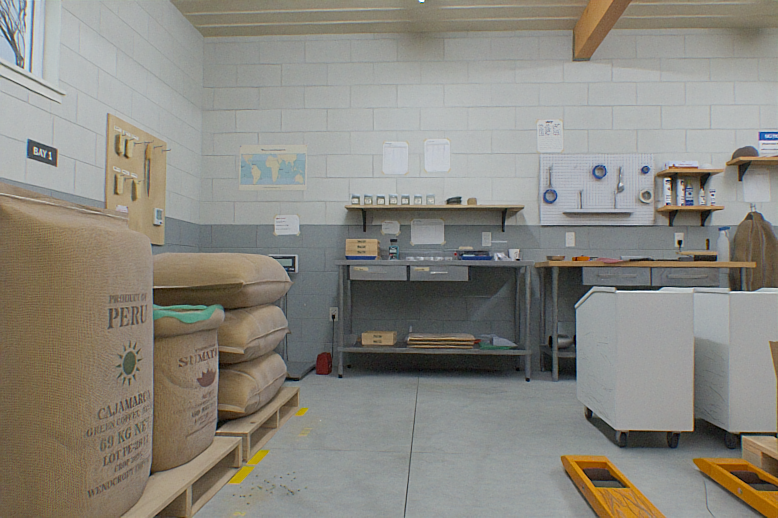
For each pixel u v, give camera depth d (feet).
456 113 16.383
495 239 16.193
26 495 4.223
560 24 15.928
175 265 8.426
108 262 4.771
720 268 15.767
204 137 16.839
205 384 6.789
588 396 9.819
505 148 16.260
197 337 6.616
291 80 16.727
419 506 6.360
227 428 8.020
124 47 12.517
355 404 11.495
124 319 4.988
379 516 6.083
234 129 16.788
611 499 5.930
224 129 16.807
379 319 16.328
